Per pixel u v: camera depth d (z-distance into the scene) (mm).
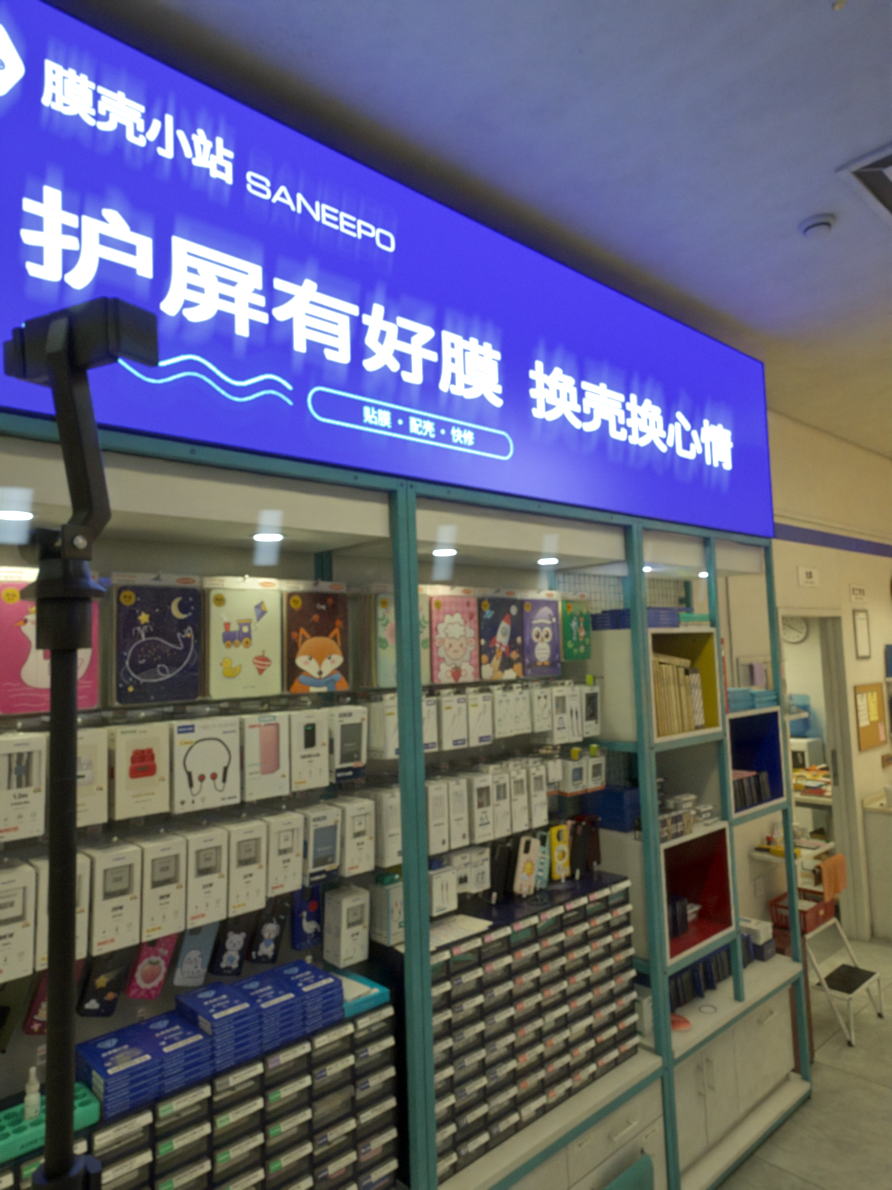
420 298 2042
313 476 1771
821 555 4824
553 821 2672
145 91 1570
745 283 2905
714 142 2089
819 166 2214
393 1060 1993
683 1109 2629
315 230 1828
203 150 1647
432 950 1993
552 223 2448
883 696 5303
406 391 1982
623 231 2511
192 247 1611
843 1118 3041
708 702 2966
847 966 3909
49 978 342
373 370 1914
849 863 4850
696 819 2910
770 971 3128
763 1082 3003
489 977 2131
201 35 1676
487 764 2582
